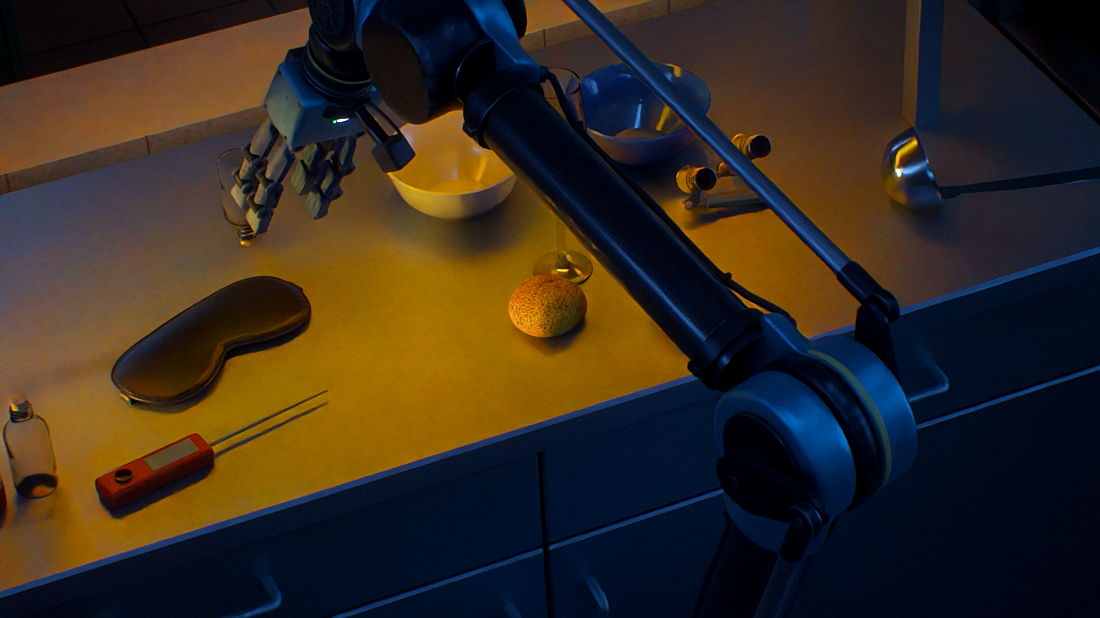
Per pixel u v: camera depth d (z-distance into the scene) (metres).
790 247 2.594
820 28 2.899
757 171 1.954
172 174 2.739
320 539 2.410
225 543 2.333
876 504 2.687
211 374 2.467
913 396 2.564
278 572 2.413
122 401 2.457
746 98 2.800
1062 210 2.621
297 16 2.964
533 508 2.496
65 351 2.519
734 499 1.875
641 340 2.492
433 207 2.605
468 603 2.533
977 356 2.623
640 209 1.975
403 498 2.423
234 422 2.426
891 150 2.598
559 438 2.423
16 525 2.331
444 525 2.463
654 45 2.888
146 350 2.495
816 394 1.851
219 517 2.327
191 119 2.813
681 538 2.600
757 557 1.975
